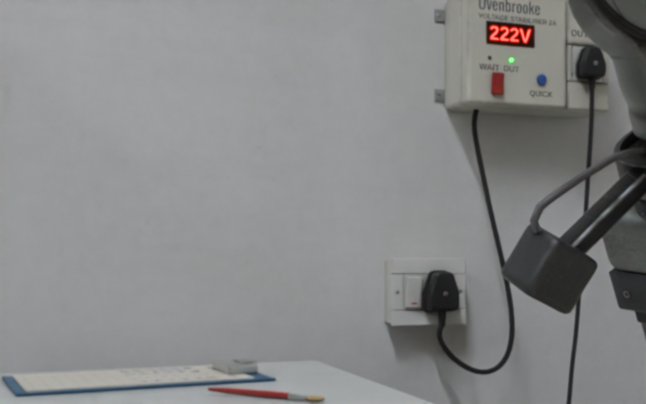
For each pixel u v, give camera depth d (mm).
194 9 1330
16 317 1250
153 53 1310
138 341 1308
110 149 1291
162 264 1319
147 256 1311
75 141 1274
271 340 1378
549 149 1546
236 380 1078
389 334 1446
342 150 1414
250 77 1361
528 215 1533
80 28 1274
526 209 1531
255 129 1365
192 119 1331
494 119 1508
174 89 1322
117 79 1293
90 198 1282
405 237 1454
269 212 1374
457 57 1424
